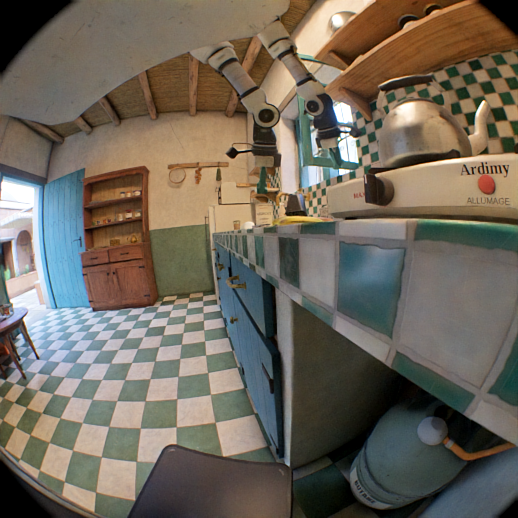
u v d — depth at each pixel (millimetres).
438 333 54
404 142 208
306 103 365
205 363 1131
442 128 155
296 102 1194
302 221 497
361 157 710
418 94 346
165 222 2318
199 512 154
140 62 95
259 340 419
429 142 176
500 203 75
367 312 93
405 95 394
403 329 71
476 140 146
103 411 538
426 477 120
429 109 160
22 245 3320
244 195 1989
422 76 166
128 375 882
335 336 334
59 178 1357
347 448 502
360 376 406
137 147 1910
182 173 2221
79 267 1752
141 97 1390
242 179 2605
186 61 1048
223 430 632
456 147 155
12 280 1610
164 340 1370
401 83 210
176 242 2428
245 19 74
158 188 2184
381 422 319
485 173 82
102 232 1947
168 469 264
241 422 687
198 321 1756
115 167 1844
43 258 1448
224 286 1170
